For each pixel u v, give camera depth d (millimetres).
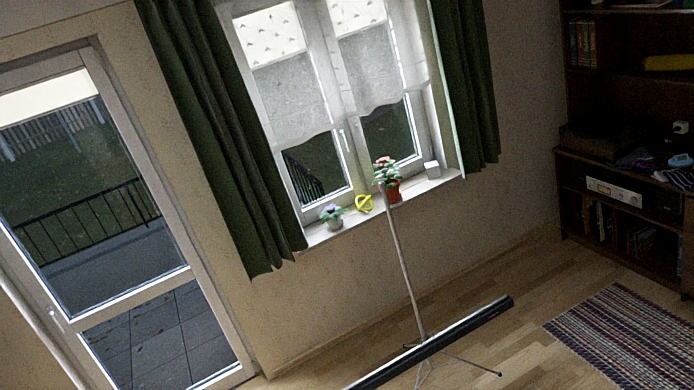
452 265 3551
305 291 3098
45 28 2115
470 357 2930
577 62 3071
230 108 2323
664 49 2794
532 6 3121
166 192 2645
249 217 2540
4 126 2253
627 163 2852
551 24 3228
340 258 3128
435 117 3105
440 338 2637
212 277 2935
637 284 3080
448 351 3015
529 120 3415
